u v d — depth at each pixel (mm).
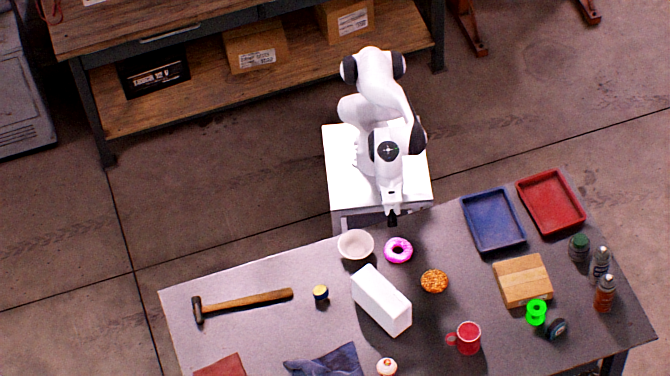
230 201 5799
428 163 5860
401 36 6033
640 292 5394
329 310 4450
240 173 5889
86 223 5773
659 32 6253
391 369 4245
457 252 4559
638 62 6146
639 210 5640
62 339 5423
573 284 4452
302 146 5960
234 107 6122
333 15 5864
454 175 5812
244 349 4378
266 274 4551
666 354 5213
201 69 5984
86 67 5368
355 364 4317
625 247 5531
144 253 5659
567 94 6053
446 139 5935
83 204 5837
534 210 4641
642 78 6085
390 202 3908
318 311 4450
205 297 4509
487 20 6360
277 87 5891
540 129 5939
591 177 5761
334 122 6033
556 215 4622
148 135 6052
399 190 3916
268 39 5855
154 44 5394
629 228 5588
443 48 6056
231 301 4464
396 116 4511
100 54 5334
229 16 5408
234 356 4350
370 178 4765
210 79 5944
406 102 3993
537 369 4267
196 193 5836
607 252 4311
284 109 6097
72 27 5268
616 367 4550
